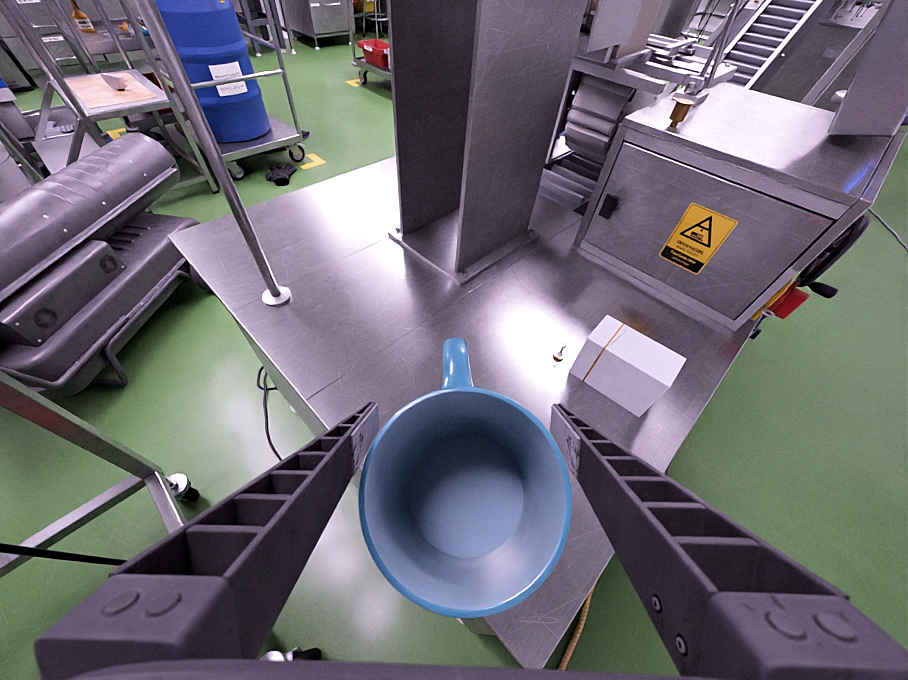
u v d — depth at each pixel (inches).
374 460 6.02
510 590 5.31
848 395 53.35
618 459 4.47
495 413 7.07
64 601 33.26
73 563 35.09
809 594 2.61
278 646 32.12
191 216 71.77
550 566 5.17
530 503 8.07
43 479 39.68
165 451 42.34
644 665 32.77
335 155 91.84
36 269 38.51
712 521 3.39
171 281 51.24
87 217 43.29
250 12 141.03
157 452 42.21
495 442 9.50
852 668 1.98
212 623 2.42
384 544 5.83
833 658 2.03
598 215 25.98
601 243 26.97
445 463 9.42
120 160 47.81
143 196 50.03
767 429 48.93
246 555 2.81
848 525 41.62
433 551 8.24
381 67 118.02
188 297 57.97
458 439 9.65
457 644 32.91
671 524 3.49
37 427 43.27
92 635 2.18
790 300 21.68
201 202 75.05
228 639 2.58
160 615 2.30
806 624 2.23
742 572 2.99
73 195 42.55
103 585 2.54
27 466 40.43
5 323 35.12
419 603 5.08
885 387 54.71
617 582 36.69
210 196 76.66
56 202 41.14
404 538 7.19
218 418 45.30
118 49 70.02
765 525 41.06
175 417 45.05
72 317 40.82
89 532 36.78
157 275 49.74
